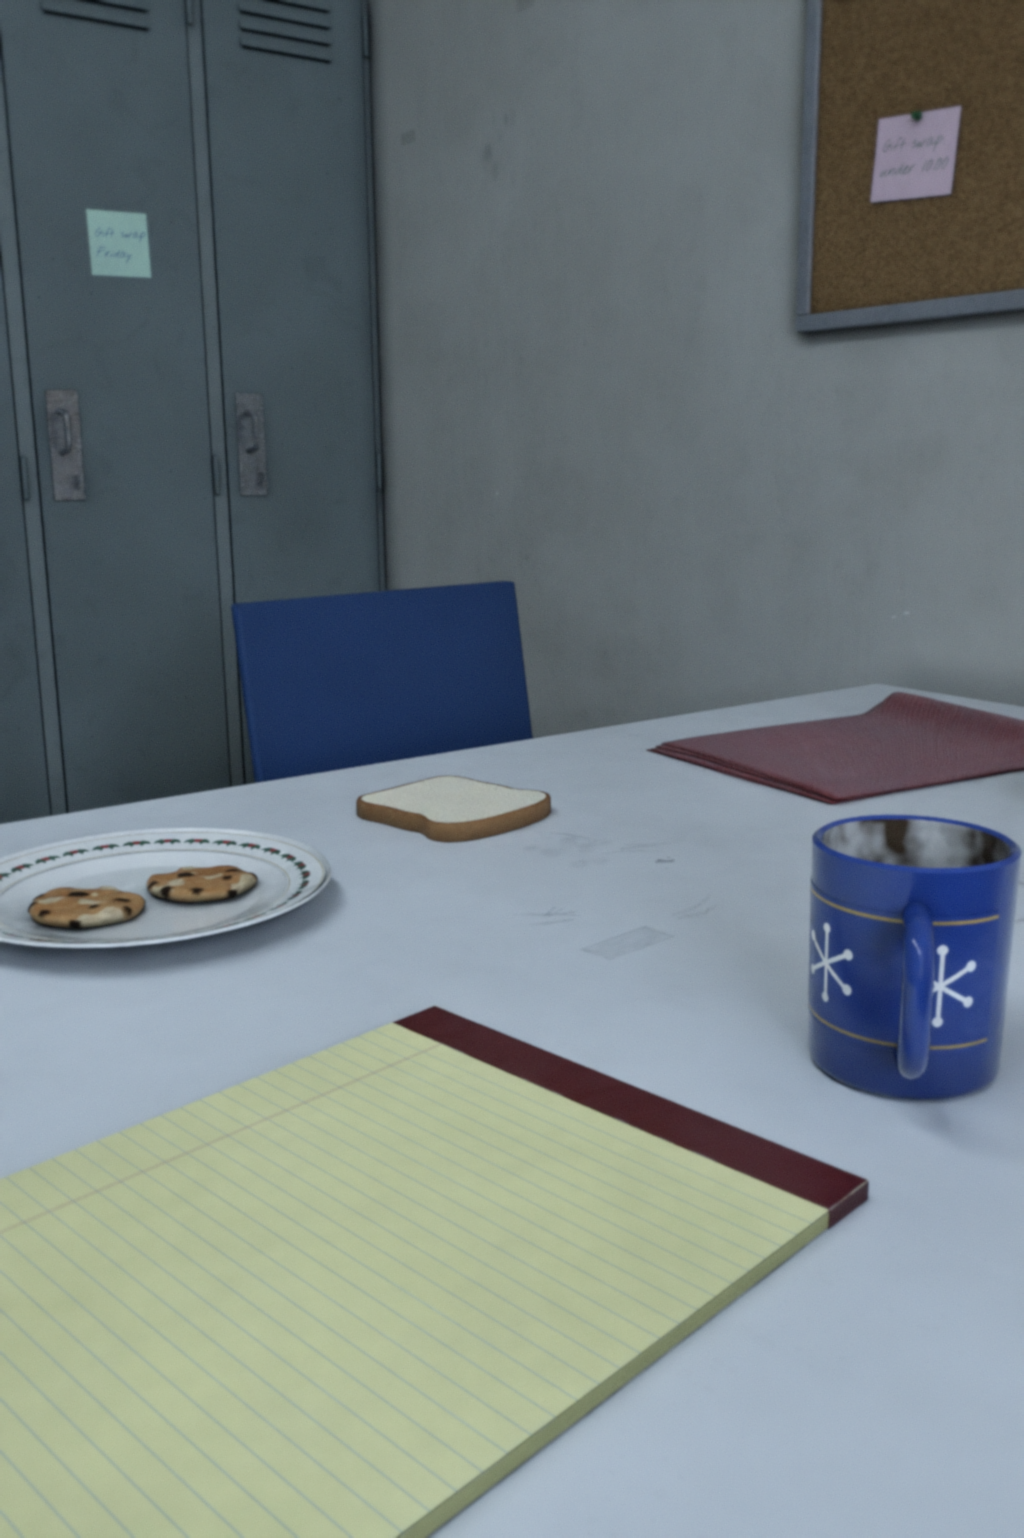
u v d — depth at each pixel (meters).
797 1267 0.416
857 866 0.507
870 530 1.482
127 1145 0.480
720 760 1.075
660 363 1.716
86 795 2.096
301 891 0.737
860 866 0.506
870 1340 0.381
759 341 1.575
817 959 0.536
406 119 2.103
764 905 0.749
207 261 2.061
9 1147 0.494
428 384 2.156
